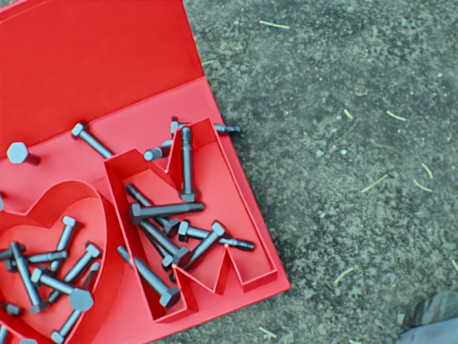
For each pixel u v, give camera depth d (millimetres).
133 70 478
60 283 452
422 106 525
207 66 572
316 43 570
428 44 556
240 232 483
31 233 501
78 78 457
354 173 503
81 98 485
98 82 474
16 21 368
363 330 443
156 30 442
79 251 489
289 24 586
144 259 470
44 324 464
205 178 507
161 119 527
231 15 598
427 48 554
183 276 453
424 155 503
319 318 452
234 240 469
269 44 577
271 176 513
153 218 485
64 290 449
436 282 452
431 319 374
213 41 585
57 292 464
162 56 477
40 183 519
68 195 491
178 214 478
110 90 491
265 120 538
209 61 573
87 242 474
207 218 491
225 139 524
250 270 468
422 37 560
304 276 469
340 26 577
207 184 504
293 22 587
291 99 545
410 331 403
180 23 446
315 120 532
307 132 527
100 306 442
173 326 458
